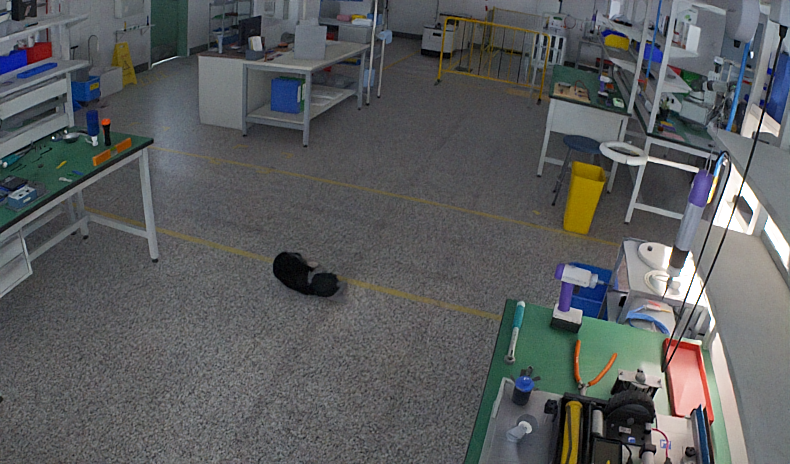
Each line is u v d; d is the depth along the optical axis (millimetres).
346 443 2157
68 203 3165
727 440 1261
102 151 2590
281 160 4679
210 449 2021
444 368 2624
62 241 3199
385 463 2086
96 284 2857
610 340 1643
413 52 9840
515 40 10690
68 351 2346
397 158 4957
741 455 1122
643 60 4452
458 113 6460
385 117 6021
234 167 4469
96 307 2680
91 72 6189
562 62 8173
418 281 3264
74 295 2735
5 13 2307
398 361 2638
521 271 3473
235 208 3836
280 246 3450
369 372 2550
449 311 3034
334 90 6021
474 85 7903
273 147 4936
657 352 1601
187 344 2552
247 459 2010
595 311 2457
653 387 1384
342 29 9899
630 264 1875
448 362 2665
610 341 1638
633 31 4097
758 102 1739
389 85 7355
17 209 1961
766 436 712
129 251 3201
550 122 4662
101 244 3230
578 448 1116
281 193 4113
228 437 2093
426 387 2498
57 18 2422
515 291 3267
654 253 1912
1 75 2308
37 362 2228
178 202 3836
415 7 10937
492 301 3155
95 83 5787
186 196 3931
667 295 1703
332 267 3303
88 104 5906
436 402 2418
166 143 4853
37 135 2640
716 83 3931
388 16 11182
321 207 3972
